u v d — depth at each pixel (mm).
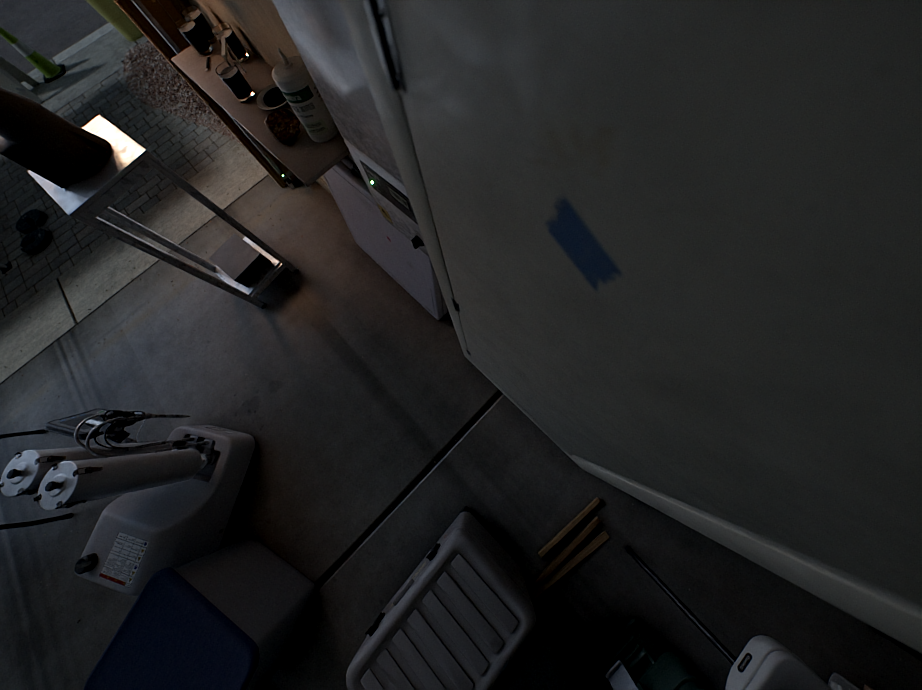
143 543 1200
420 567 1192
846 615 1123
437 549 1142
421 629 978
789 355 171
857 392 157
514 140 209
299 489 1533
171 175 1194
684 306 203
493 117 208
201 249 2171
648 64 123
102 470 1015
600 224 206
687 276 184
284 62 794
